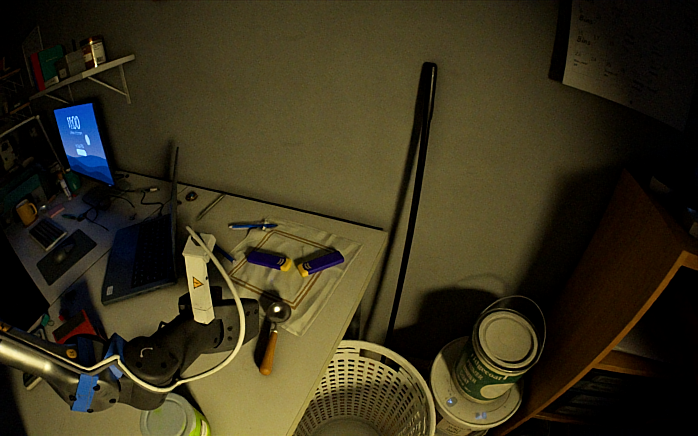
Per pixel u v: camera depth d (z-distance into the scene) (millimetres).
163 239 785
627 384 420
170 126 947
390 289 968
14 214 917
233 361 520
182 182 1104
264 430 418
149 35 740
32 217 931
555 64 417
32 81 1259
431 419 567
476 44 469
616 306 387
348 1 513
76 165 1001
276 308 601
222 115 827
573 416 557
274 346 526
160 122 956
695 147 313
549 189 564
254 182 936
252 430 417
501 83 492
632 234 378
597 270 493
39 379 417
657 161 389
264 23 608
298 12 564
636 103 339
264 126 793
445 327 969
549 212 593
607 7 282
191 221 874
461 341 824
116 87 946
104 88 982
